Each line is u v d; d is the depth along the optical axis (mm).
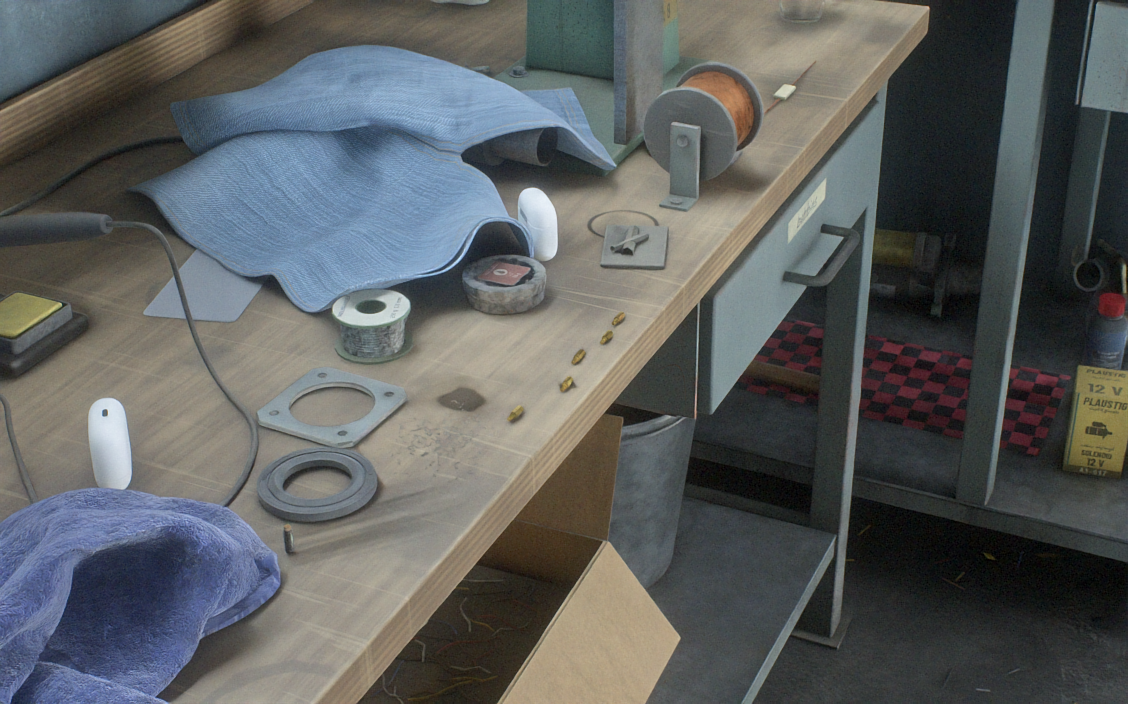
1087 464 2145
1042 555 2284
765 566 1996
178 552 861
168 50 1600
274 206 1330
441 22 1745
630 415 2044
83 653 852
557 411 1081
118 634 859
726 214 1333
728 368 1443
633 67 1404
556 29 1559
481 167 1420
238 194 1332
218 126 1370
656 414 2018
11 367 1122
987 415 2030
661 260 1257
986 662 2097
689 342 1392
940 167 2623
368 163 1367
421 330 1176
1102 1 1744
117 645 855
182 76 1619
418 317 1193
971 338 2462
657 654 1690
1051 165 2543
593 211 1341
